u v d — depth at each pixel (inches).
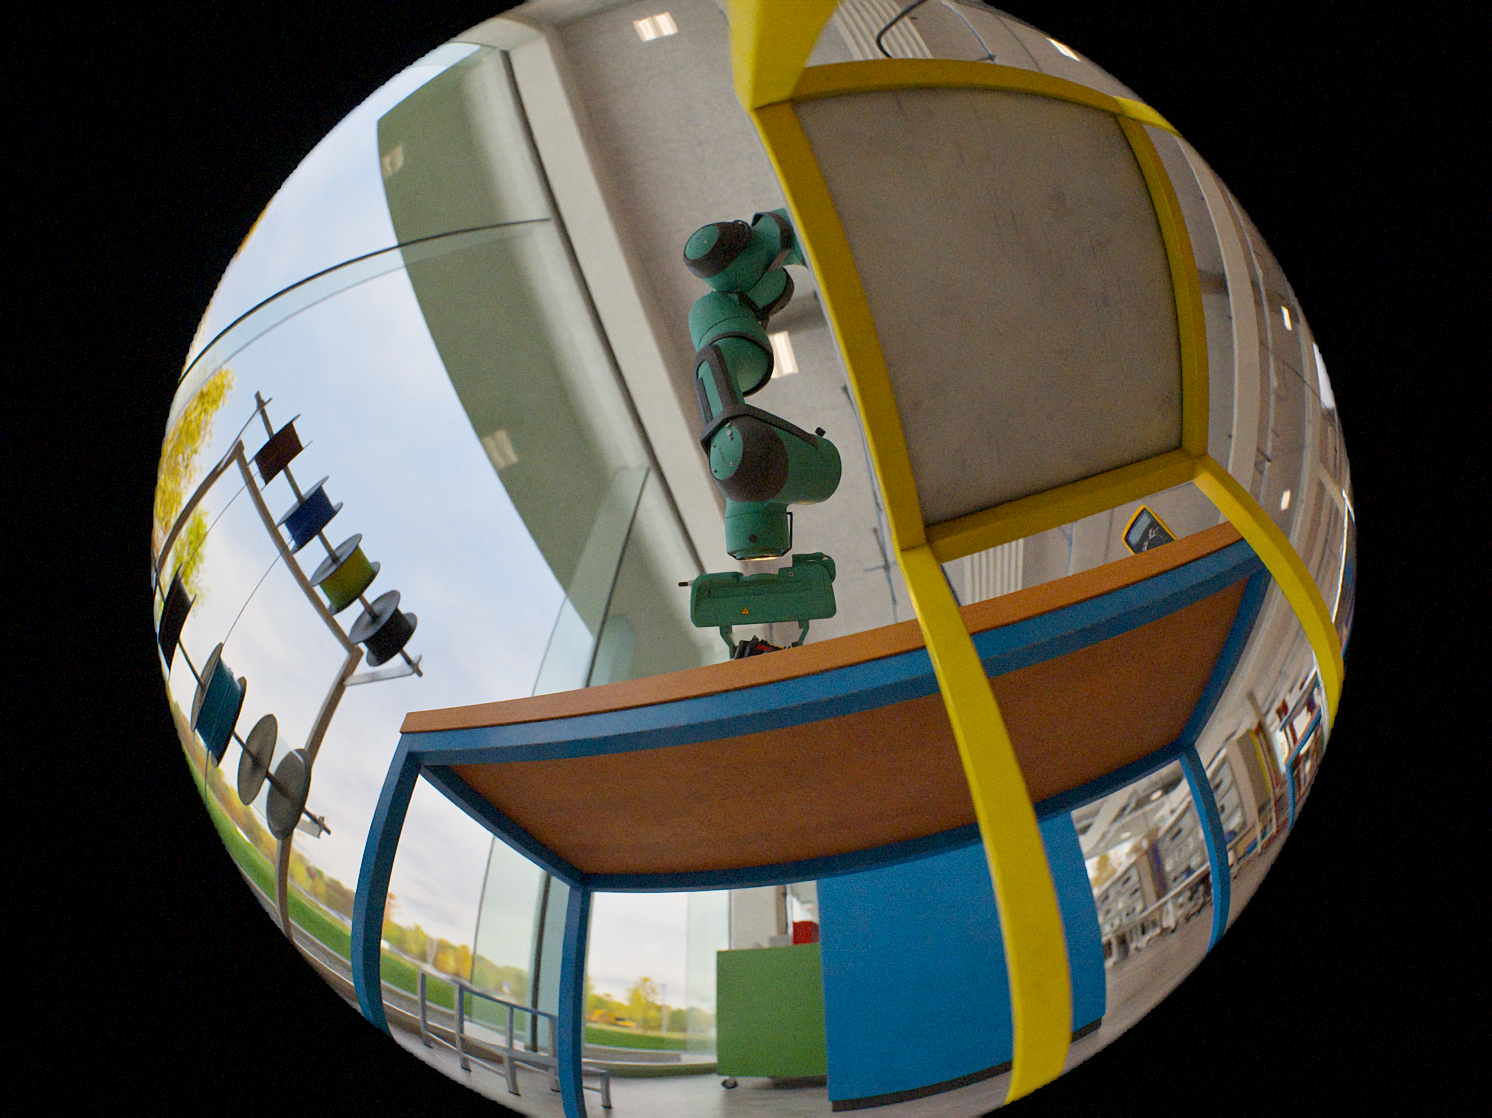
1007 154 10.58
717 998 86.27
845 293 12.85
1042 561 311.31
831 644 21.83
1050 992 5.81
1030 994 6.04
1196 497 280.24
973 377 15.28
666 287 215.61
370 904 15.21
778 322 205.79
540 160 155.79
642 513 256.88
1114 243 11.81
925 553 17.41
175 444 241.50
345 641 49.69
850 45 118.67
